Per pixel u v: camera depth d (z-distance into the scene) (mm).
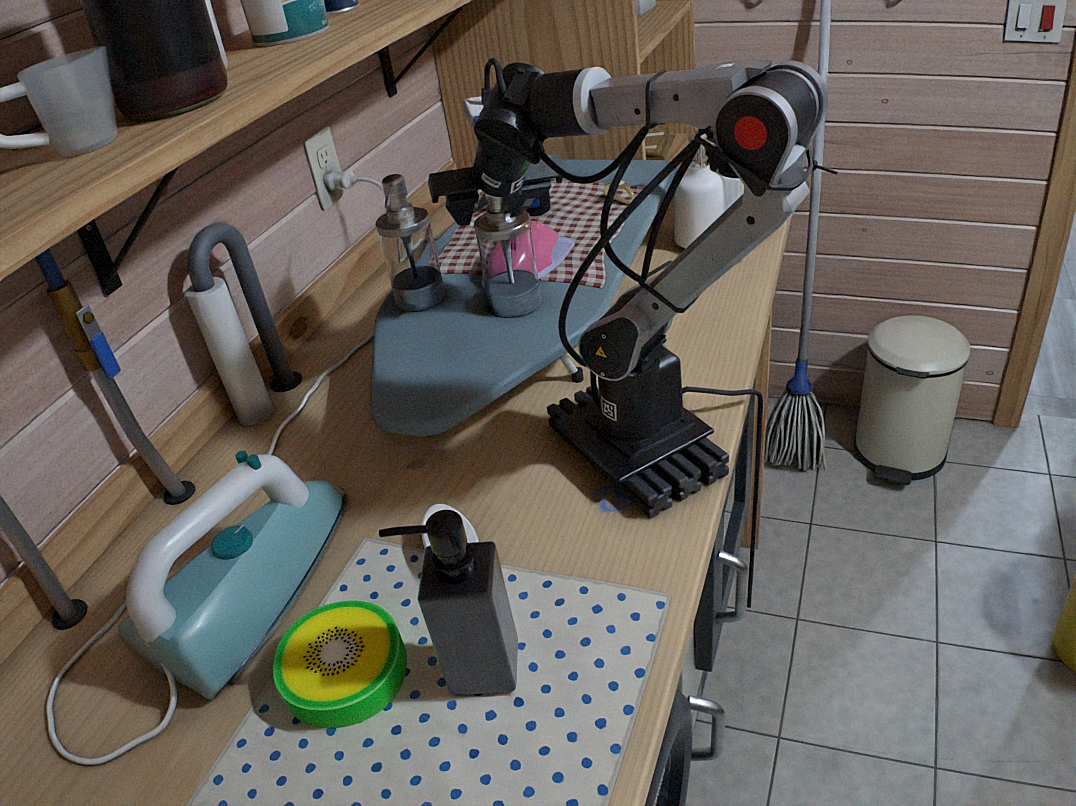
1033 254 1895
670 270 727
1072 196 1764
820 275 2135
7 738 699
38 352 807
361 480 945
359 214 1349
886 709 1575
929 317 2016
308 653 711
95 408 887
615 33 1371
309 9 883
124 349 920
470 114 860
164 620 690
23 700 734
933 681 1608
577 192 1336
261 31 885
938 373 1867
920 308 2090
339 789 634
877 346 1955
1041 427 2170
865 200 1969
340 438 1015
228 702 714
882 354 1933
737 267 1240
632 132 1473
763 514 2055
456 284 1127
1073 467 2030
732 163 605
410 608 781
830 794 1453
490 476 923
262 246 1129
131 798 642
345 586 813
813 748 1533
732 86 592
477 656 655
